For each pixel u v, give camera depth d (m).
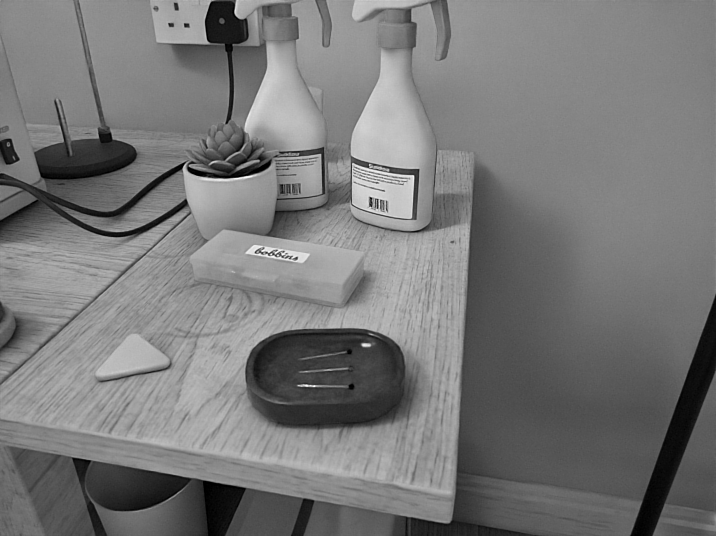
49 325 0.409
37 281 0.463
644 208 0.769
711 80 0.682
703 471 0.954
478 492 1.062
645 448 0.956
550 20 0.686
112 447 0.323
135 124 0.863
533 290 0.859
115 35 0.803
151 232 0.542
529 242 0.825
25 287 0.455
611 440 0.962
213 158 0.491
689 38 0.666
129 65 0.820
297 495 0.311
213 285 0.458
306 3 0.732
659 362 0.874
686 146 0.722
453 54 0.726
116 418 0.329
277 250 0.462
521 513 1.065
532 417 0.973
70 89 0.857
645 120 0.717
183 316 0.419
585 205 0.783
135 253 0.505
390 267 0.484
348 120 0.793
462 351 0.386
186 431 0.320
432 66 0.737
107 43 0.811
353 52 0.749
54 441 0.332
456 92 0.747
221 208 0.491
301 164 0.560
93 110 0.866
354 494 0.301
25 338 0.396
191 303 0.435
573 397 0.936
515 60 0.714
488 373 0.948
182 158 0.730
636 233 0.787
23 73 0.860
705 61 0.674
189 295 0.444
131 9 0.782
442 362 0.374
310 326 0.409
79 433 0.323
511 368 0.934
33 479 0.431
